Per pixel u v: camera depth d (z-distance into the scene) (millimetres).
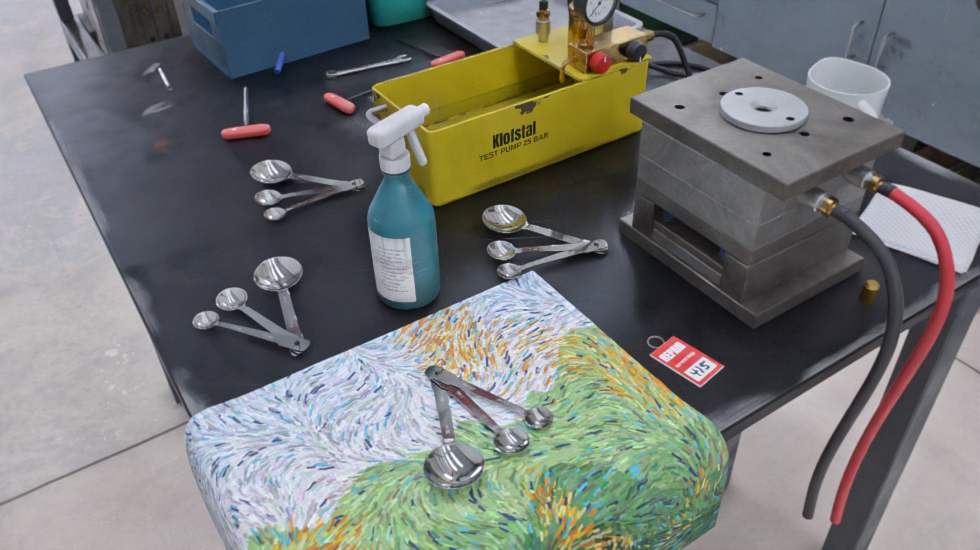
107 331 2322
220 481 822
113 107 1474
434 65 1551
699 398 893
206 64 1608
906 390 1331
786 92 989
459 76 1311
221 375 940
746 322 981
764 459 1913
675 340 962
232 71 1546
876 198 1170
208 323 1009
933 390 1322
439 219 1172
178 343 984
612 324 990
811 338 962
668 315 1000
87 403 2108
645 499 809
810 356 939
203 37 1598
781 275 998
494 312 1011
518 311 1011
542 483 808
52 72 1598
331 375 932
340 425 875
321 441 859
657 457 825
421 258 975
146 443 1999
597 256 1095
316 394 911
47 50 3890
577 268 1076
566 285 1050
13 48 3919
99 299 2434
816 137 922
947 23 2027
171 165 1310
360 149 1334
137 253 1128
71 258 2596
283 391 916
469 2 1779
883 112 2264
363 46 1656
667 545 886
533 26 1700
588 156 1297
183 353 970
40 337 2310
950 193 1190
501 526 768
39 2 4396
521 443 845
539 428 854
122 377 2178
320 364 946
